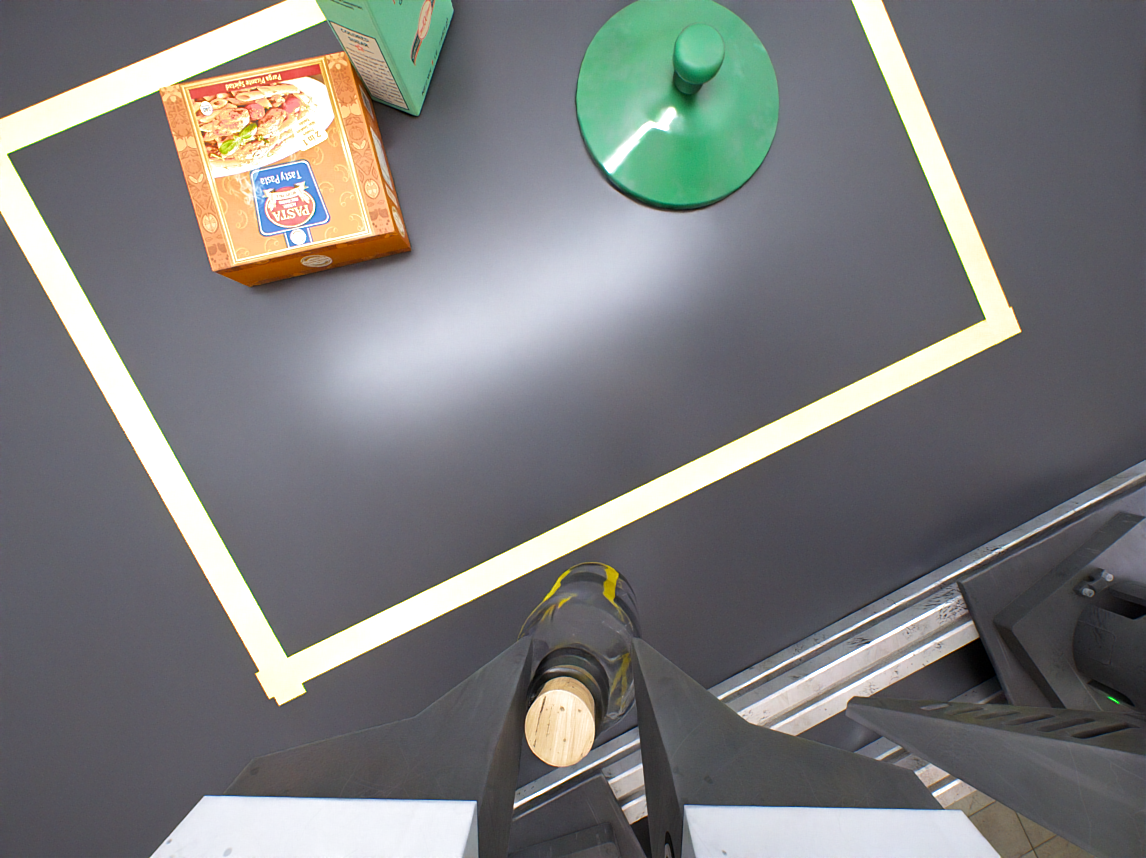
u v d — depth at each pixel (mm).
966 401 382
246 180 300
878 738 389
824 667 341
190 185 298
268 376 342
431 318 348
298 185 303
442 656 360
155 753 347
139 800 348
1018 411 386
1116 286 387
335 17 264
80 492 336
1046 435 389
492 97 345
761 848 53
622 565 367
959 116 371
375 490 351
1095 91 379
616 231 355
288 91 300
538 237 351
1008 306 381
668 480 367
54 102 323
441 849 52
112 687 343
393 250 337
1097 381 390
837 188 367
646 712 91
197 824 55
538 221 351
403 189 343
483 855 62
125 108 327
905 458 380
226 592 346
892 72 365
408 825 55
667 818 68
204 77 330
